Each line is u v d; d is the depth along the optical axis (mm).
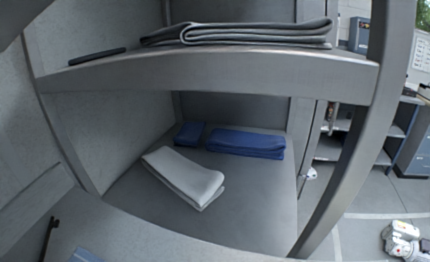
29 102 227
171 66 130
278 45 154
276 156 514
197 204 371
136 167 520
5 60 168
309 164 720
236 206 383
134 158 554
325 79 100
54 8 229
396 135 1123
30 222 210
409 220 834
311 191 1350
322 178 1462
